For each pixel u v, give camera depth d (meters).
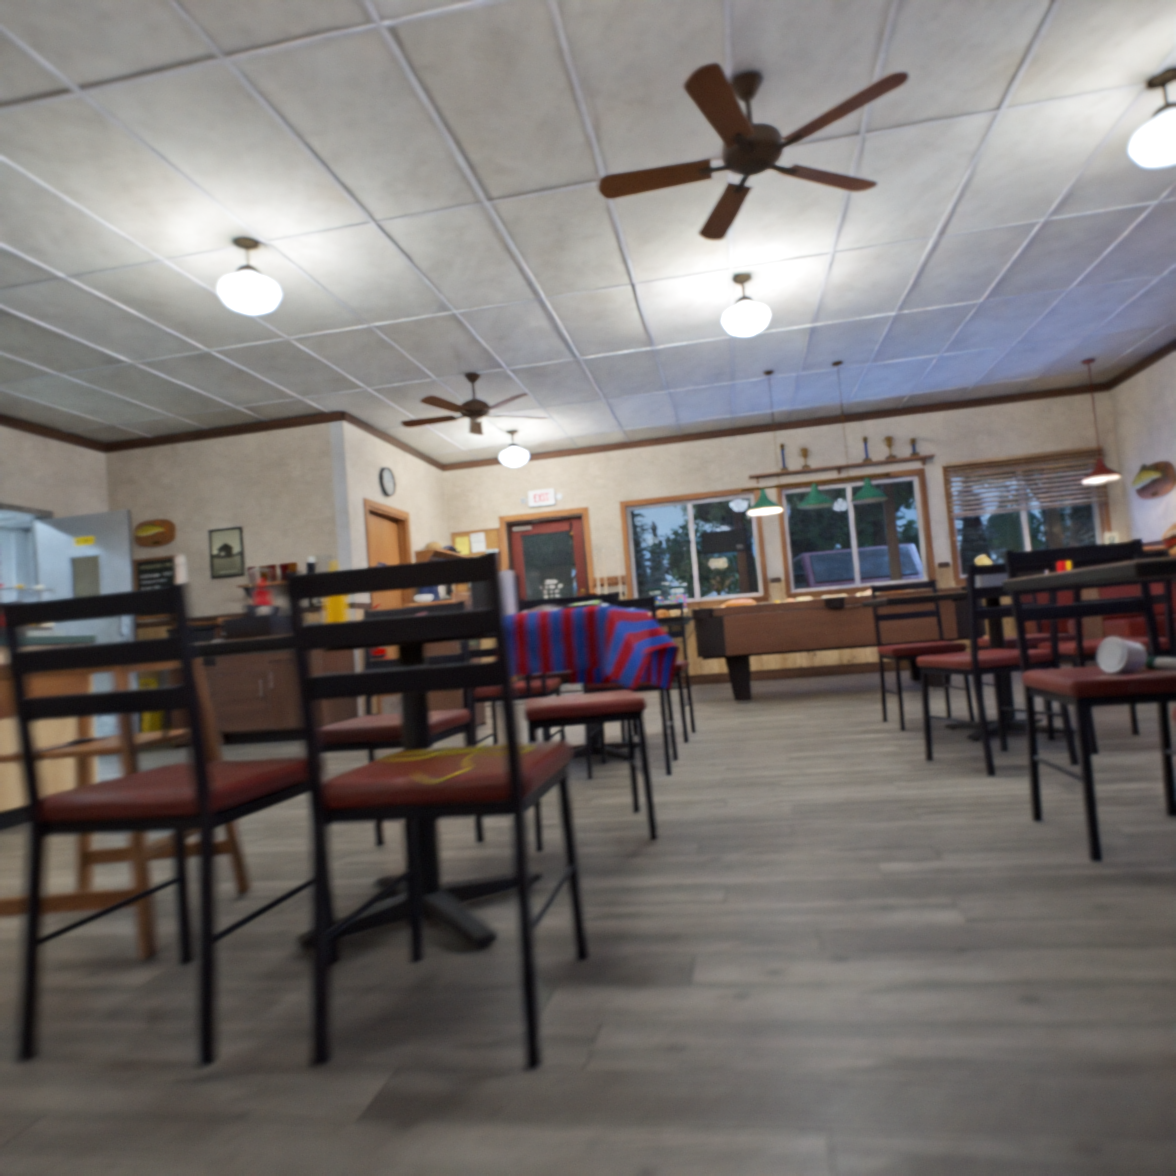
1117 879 1.933
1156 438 7.704
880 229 4.671
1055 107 3.639
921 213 4.520
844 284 5.413
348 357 6.000
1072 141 3.924
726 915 1.909
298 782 1.738
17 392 6.159
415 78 3.114
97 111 3.152
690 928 1.846
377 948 1.883
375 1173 1.073
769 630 6.455
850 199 4.302
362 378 6.487
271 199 3.854
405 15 2.800
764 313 5.041
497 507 9.666
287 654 6.660
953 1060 1.226
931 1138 1.051
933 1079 1.181
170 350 5.589
